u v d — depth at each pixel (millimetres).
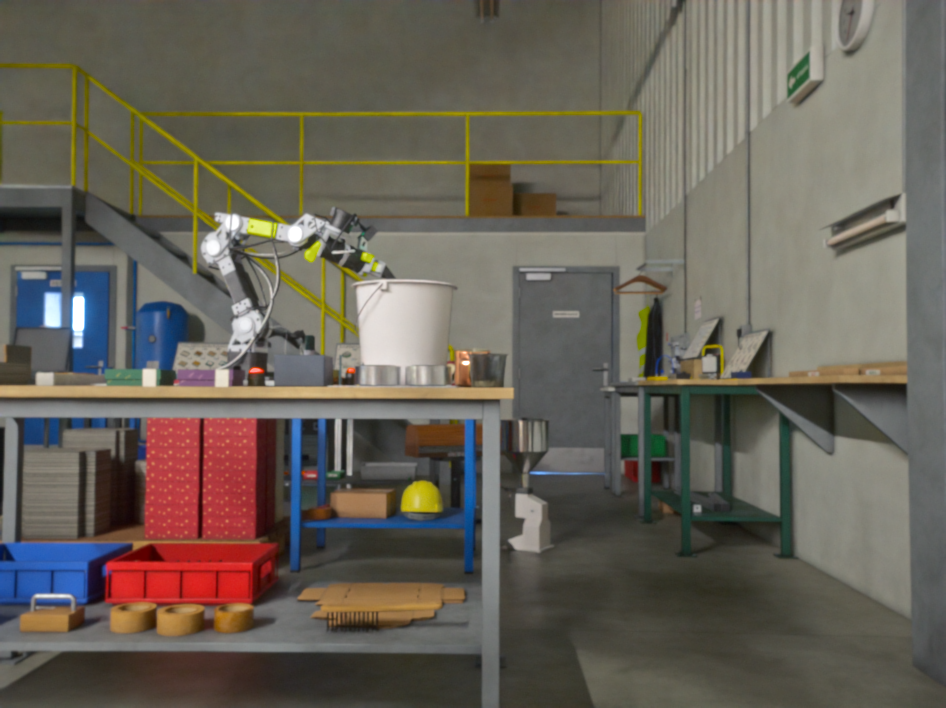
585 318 8762
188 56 12654
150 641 2070
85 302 8911
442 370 2026
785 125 4648
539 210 11361
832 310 3993
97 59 12690
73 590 2407
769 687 2513
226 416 2030
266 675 2588
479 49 12538
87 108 7907
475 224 8837
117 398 2038
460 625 2209
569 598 3543
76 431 4453
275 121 12588
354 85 12572
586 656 2781
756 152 5147
